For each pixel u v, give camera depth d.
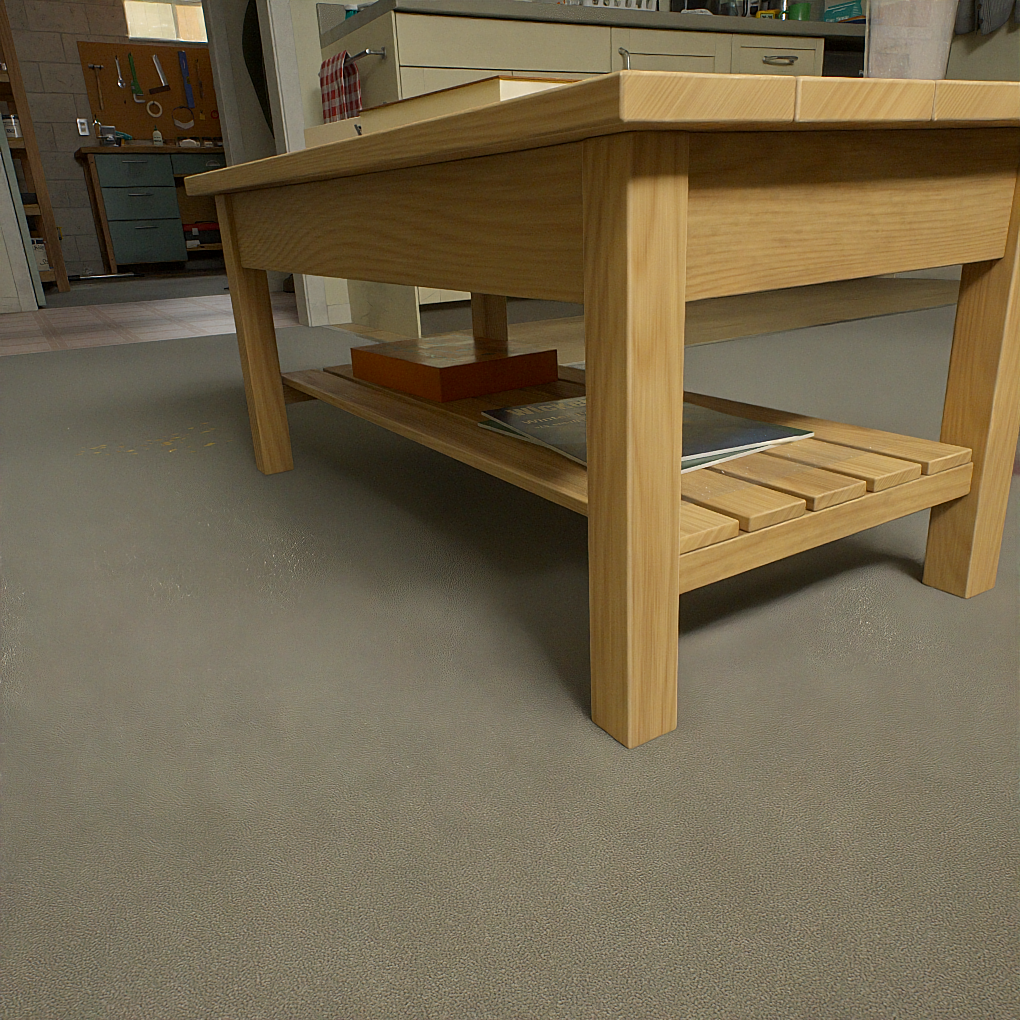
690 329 2.499
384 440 1.439
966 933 0.437
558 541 0.965
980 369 0.727
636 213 0.477
